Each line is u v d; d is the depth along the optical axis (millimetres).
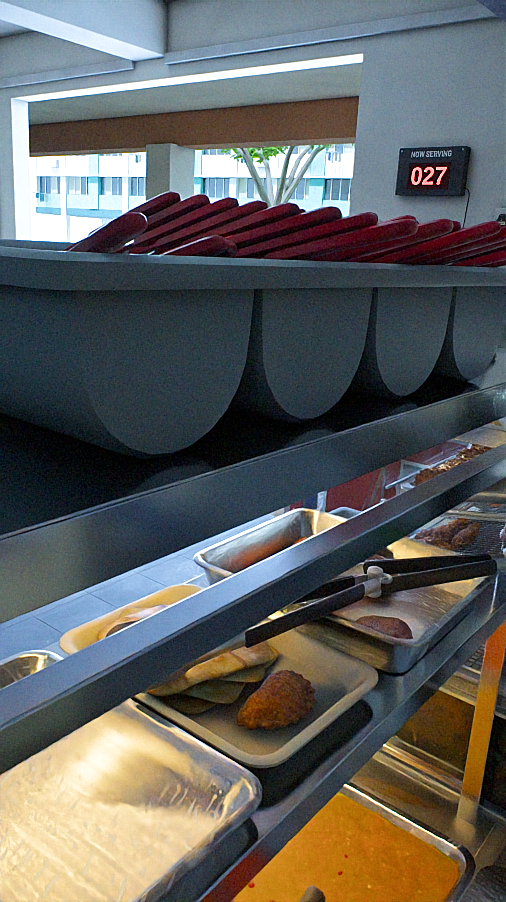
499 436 847
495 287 627
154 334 334
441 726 1007
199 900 445
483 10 2925
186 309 346
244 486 373
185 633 372
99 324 309
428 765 1001
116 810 508
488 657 908
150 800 519
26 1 3319
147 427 344
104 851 474
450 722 997
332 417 475
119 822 498
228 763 531
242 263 345
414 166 3204
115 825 495
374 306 482
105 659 340
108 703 337
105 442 333
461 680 1017
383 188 3371
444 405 557
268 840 500
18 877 451
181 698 625
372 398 544
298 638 710
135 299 321
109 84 4342
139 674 350
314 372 442
